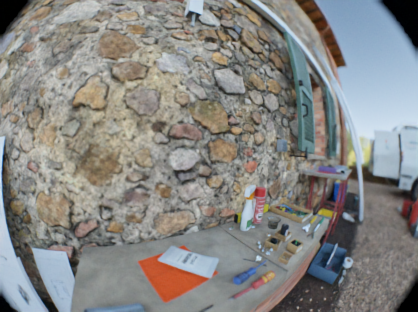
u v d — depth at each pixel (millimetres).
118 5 301
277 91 888
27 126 235
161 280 317
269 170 908
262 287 289
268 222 705
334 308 296
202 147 635
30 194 260
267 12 723
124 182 477
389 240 496
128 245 459
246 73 730
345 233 1031
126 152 468
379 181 3024
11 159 190
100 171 422
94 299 179
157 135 521
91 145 395
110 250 402
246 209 632
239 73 702
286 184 1069
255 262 406
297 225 633
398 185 1253
